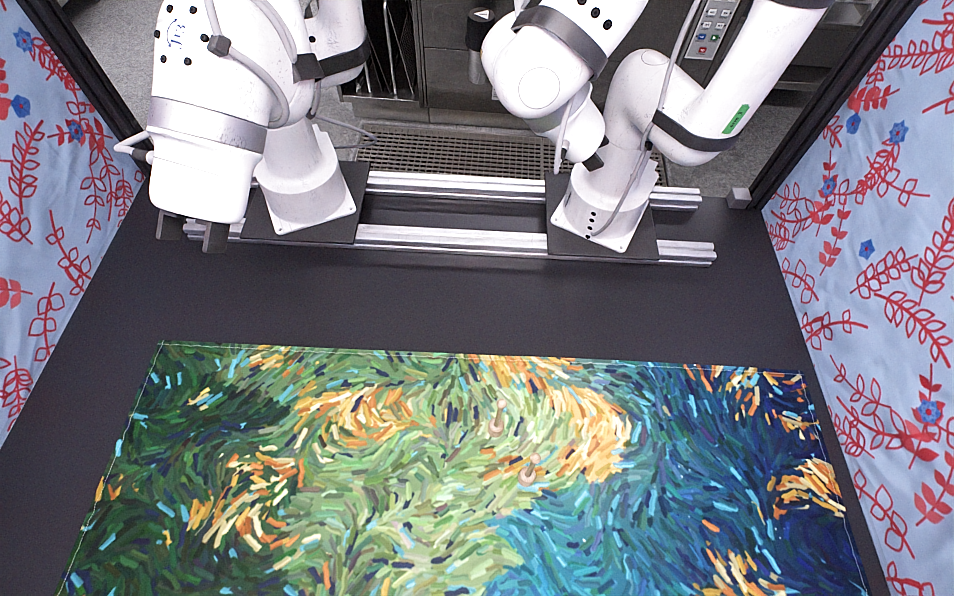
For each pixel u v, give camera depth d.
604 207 0.748
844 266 0.696
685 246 0.819
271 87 0.367
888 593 0.594
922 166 0.581
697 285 0.815
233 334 0.736
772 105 2.263
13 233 0.643
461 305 0.778
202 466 0.637
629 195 0.755
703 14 1.568
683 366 0.737
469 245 0.806
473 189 0.869
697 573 0.596
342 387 0.699
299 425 0.669
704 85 1.773
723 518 0.629
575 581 0.587
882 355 0.624
